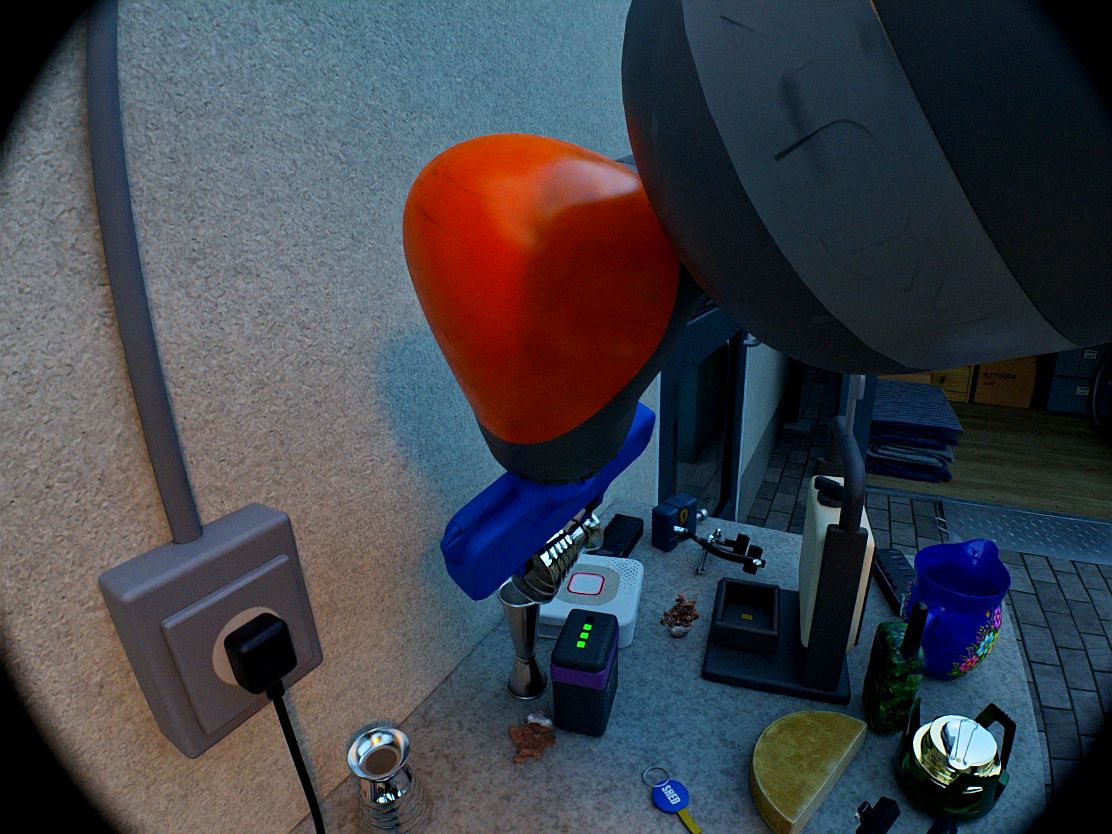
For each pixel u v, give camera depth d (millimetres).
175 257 297
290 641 315
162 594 273
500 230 199
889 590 657
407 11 423
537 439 289
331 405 412
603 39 732
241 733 362
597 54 721
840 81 76
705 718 512
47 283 239
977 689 511
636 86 113
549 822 416
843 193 85
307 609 363
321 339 397
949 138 69
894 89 71
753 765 430
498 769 465
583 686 478
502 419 280
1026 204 68
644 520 887
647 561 775
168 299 297
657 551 799
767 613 634
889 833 381
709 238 111
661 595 701
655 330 245
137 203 274
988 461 2859
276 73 334
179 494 299
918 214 80
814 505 549
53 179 233
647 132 113
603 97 752
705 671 556
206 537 314
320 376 400
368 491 455
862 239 89
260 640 297
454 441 549
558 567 447
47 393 245
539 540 411
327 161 381
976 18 59
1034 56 56
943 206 76
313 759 423
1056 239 70
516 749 486
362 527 453
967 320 92
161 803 305
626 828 408
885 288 94
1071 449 2945
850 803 412
